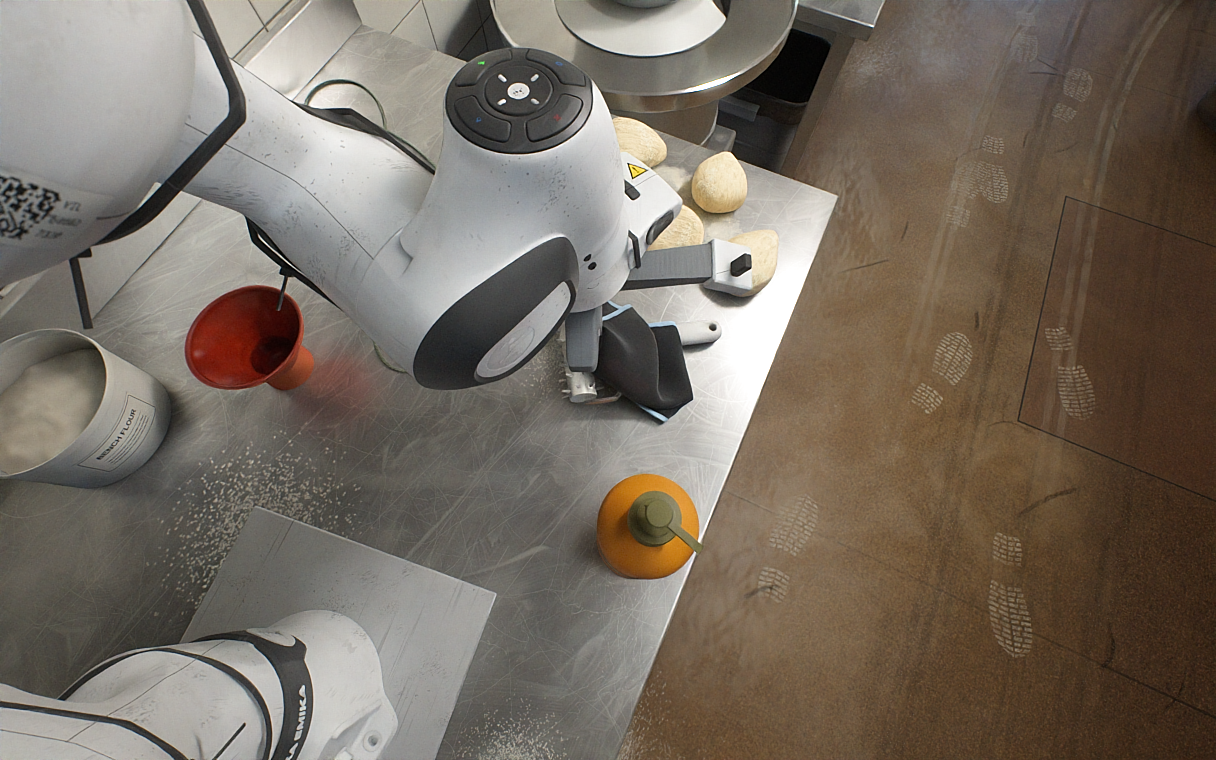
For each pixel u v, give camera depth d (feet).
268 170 0.890
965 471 4.950
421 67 2.727
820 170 6.191
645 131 2.394
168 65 0.387
